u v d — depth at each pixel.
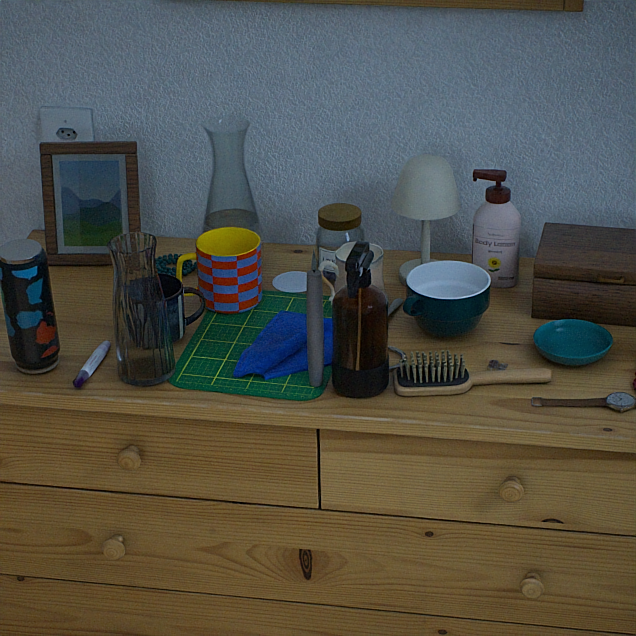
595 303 2.525
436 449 2.379
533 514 2.403
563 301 2.536
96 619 2.660
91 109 2.760
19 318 2.413
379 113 2.670
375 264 2.531
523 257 2.730
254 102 2.701
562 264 2.510
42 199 2.865
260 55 2.659
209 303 2.596
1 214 2.895
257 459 2.446
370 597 2.534
